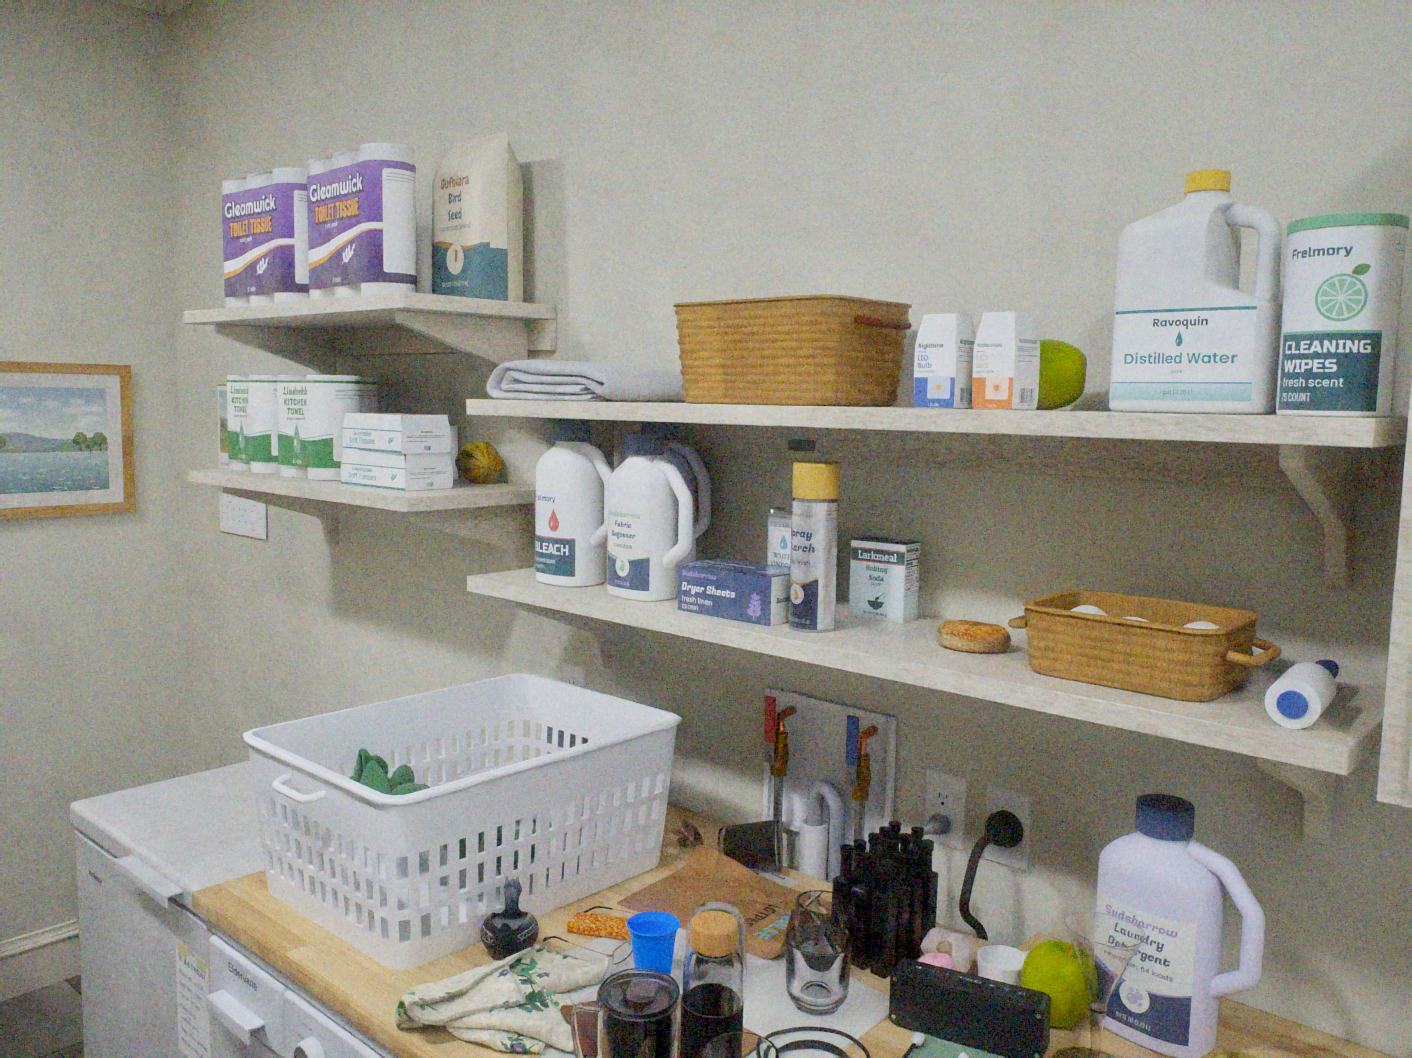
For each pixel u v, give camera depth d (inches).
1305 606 54.90
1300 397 45.61
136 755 138.84
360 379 102.69
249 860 87.84
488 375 97.04
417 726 77.47
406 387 105.51
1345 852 54.42
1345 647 53.84
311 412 95.01
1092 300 61.01
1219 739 46.63
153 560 138.38
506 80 92.84
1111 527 61.12
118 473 134.00
